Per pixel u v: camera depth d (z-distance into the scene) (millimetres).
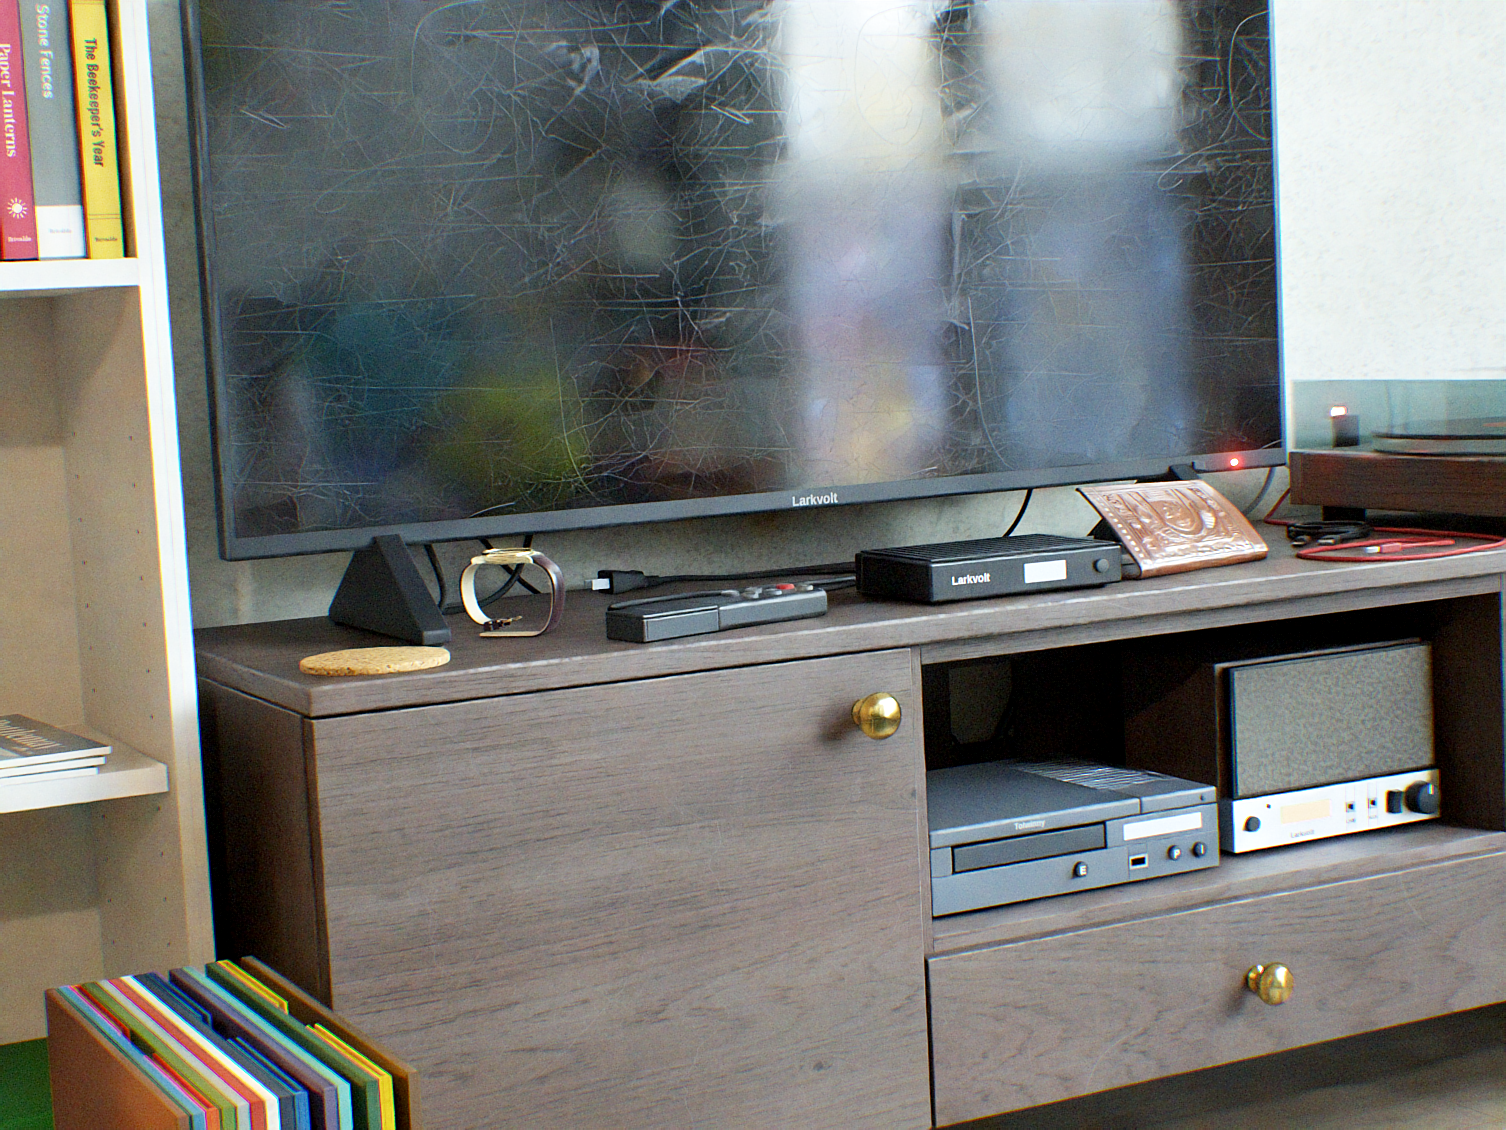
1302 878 2048
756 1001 1801
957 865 1937
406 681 1664
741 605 1823
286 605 2057
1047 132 2123
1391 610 2248
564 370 1936
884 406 2068
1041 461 2142
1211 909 1983
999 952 1894
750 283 2004
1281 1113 2252
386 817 1663
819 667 1806
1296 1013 2030
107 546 1833
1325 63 2508
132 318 1710
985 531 2361
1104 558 1960
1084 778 2109
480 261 1898
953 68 2076
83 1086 1526
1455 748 2192
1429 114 2574
